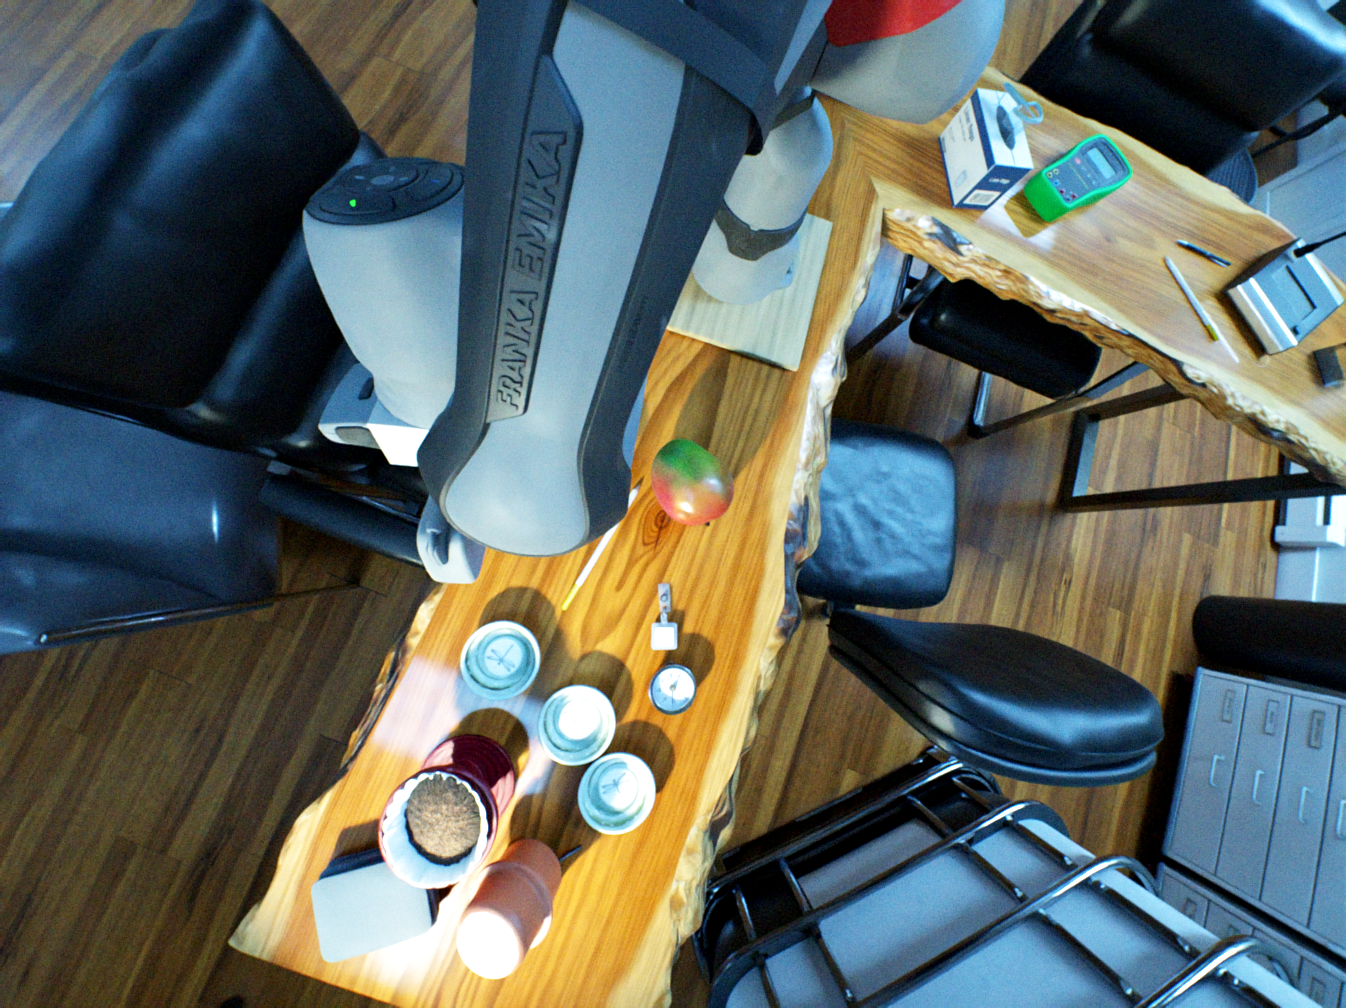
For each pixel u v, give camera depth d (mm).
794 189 443
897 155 733
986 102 656
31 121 1278
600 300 114
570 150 87
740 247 532
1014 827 1006
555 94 81
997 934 789
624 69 79
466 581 350
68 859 1041
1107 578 1538
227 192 444
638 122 85
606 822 518
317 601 1204
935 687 501
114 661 1117
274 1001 1058
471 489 169
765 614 593
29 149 1265
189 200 419
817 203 697
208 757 1116
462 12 1525
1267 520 1682
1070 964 721
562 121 84
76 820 1055
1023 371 1101
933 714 498
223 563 811
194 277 444
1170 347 756
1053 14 1944
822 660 1362
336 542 1231
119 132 375
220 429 536
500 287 110
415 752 516
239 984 1053
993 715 472
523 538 188
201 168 419
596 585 570
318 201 174
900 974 806
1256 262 814
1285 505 1680
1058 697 505
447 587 546
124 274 395
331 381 653
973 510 1503
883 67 307
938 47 289
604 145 88
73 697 1092
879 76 314
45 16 1330
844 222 698
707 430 618
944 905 904
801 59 323
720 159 91
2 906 1005
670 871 533
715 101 82
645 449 603
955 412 1548
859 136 728
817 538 651
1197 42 741
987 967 765
